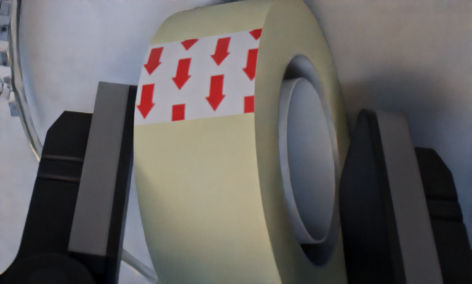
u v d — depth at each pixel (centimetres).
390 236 12.1
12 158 20.9
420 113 16.6
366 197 13.5
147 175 13.0
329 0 16.5
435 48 16.0
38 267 11.3
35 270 11.2
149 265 20.6
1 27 18.8
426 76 16.3
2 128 20.6
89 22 18.6
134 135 13.3
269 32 13.6
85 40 18.8
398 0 16.0
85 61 19.0
